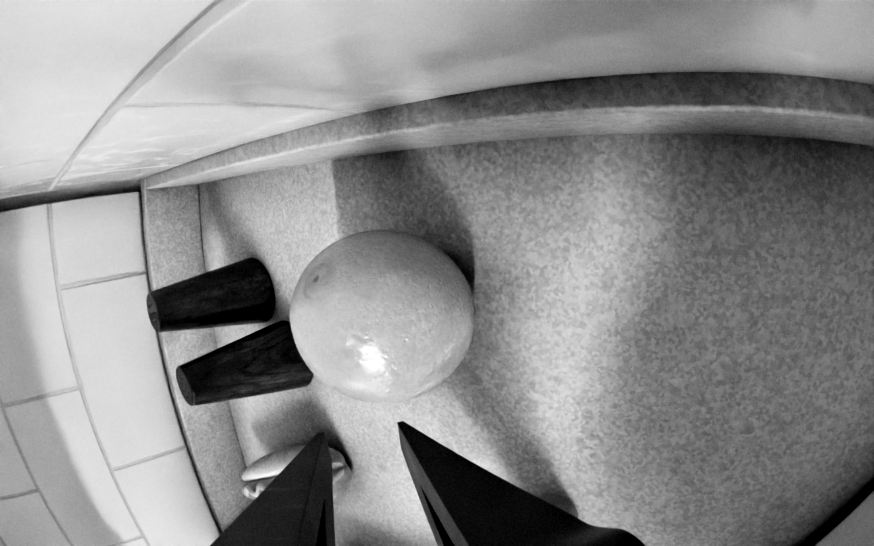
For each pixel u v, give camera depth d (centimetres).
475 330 24.2
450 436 26.6
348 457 33.7
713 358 16.6
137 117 12.5
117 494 36.0
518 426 23.4
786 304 14.2
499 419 24.2
